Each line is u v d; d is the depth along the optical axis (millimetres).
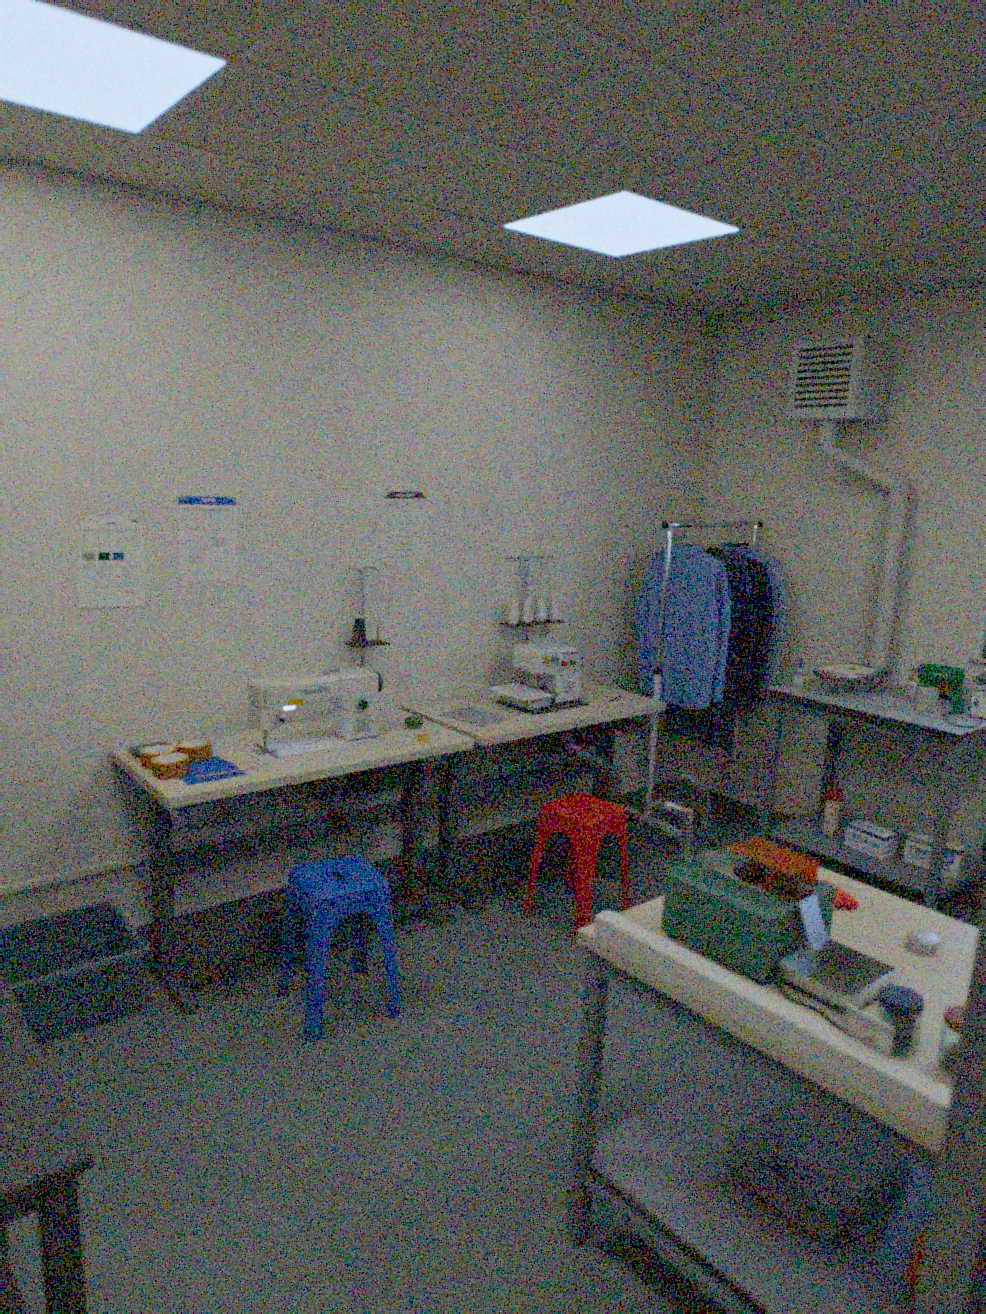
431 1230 2108
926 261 3351
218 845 3153
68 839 3065
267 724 3088
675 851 4291
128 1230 2070
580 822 3442
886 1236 1841
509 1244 2077
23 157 2578
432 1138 2403
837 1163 1936
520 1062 2731
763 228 3016
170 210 2908
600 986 1947
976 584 3821
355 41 1804
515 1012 2986
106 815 3133
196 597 3196
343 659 3622
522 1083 2637
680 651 4336
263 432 3242
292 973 3162
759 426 4561
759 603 4302
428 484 3728
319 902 2744
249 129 2306
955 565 3880
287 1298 1917
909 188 2538
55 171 2683
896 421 4018
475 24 1717
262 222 3102
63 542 2887
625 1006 3044
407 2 1644
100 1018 2823
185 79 2003
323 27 1750
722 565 4103
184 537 3128
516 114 2137
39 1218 1357
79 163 2616
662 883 3988
